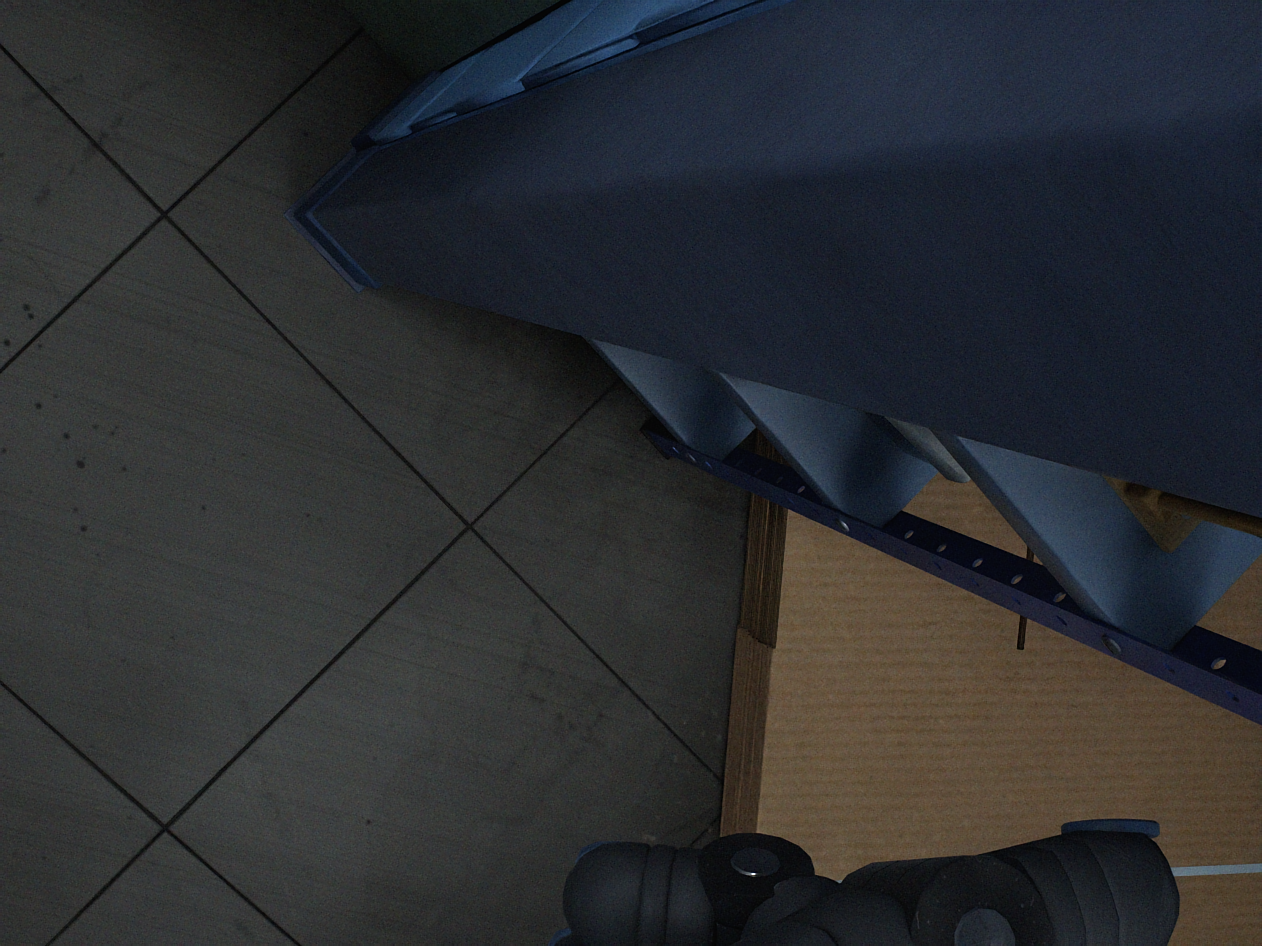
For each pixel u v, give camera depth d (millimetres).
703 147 386
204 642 1525
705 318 472
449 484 1566
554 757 1634
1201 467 264
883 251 305
